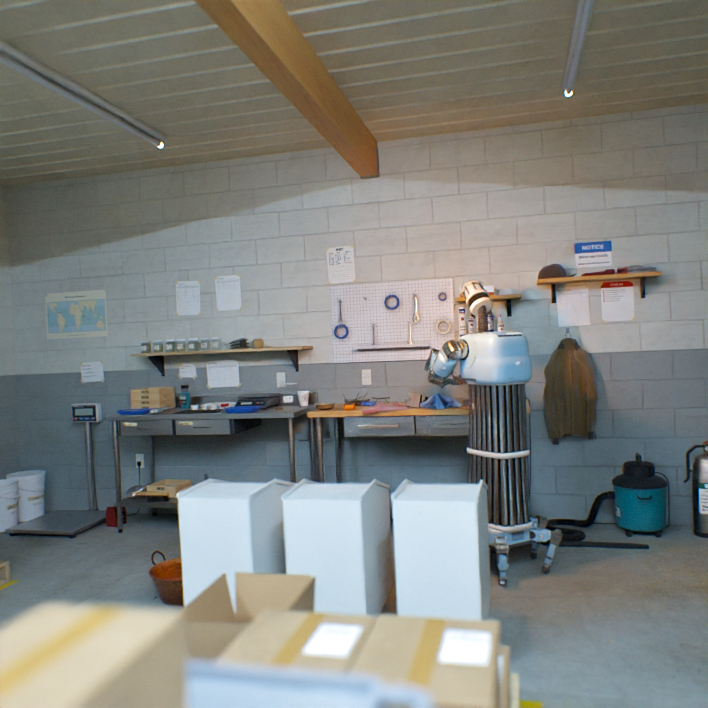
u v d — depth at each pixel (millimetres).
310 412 4602
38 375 5823
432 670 1407
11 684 755
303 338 5228
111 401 5654
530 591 3512
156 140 4583
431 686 1343
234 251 5351
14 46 3247
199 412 4906
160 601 3601
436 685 1346
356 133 4350
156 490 5133
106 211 5622
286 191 5233
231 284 5361
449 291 4921
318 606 2798
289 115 4397
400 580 2715
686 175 4538
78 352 5721
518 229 4815
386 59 3594
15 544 4831
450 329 4901
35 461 5853
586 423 4640
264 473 5335
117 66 3514
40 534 5018
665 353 4598
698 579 3569
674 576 3630
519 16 3174
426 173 4965
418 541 2688
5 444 5725
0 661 815
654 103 4467
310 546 2794
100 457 5694
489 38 3394
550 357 4732
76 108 4093
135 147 4930
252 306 5325
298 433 5257
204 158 5293
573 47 3451
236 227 5341
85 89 3790
